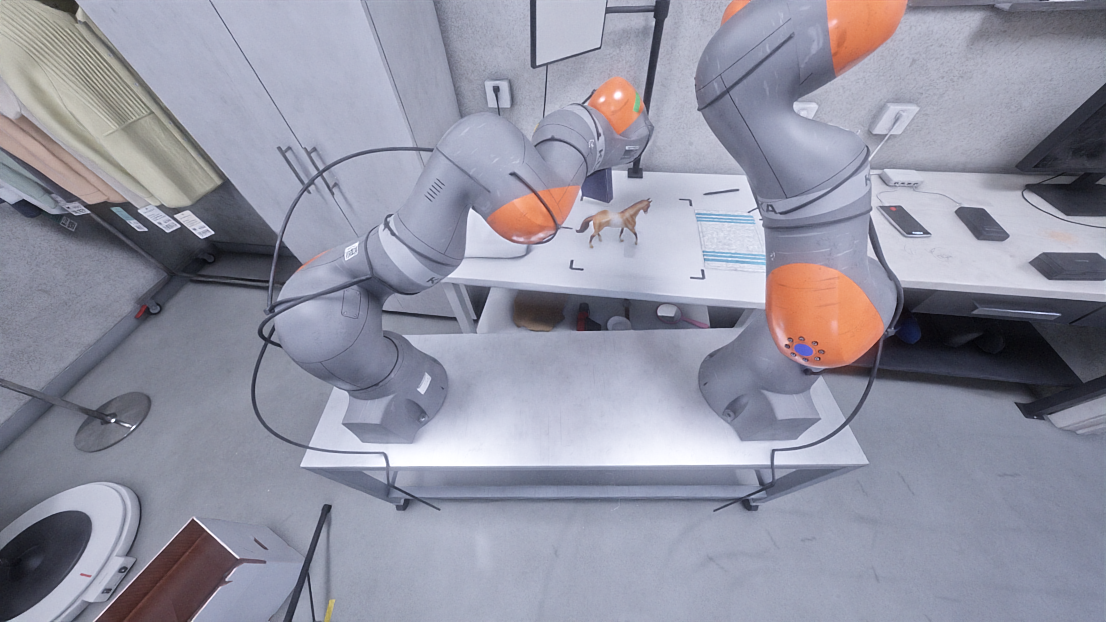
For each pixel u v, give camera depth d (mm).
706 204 1237
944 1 917
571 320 1555
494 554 1204
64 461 1485
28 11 913
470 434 849
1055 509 1205
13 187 1301
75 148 1045
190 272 2173
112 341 1847
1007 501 1227
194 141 1303
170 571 1034
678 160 1378
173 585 1053
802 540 1186
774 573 1134
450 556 1207
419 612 1117
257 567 1010
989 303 977
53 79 963
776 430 746
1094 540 1147
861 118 1168
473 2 1084
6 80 923
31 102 953
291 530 1280
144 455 1485
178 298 2074
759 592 1107
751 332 751
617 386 910
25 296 1556
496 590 1142
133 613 979
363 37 838
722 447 801
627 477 1337
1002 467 1295
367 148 1078
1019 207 1099
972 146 1182
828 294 503
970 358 1365
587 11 954
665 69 1145
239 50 907
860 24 371
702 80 465
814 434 809
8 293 1511
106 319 1822
